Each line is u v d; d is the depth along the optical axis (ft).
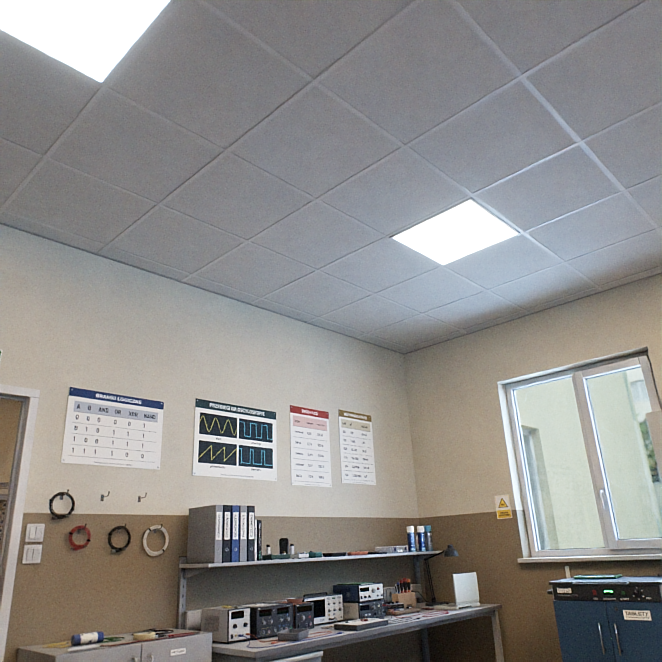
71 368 10.785
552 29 7.066
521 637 14.121
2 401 18.632
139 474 11.160
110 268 11.966
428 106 8.228
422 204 10.586
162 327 12.473
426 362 18.048
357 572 14.576
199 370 12.851
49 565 9.578
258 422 13.620
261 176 9.598
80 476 10.349
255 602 12.207
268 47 7.140
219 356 13.362
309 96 7.952
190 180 9.605
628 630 11.040
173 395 12.195
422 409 17.747
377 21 6.859
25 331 10.370
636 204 10.867
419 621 12.052
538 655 13.748
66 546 9.851
